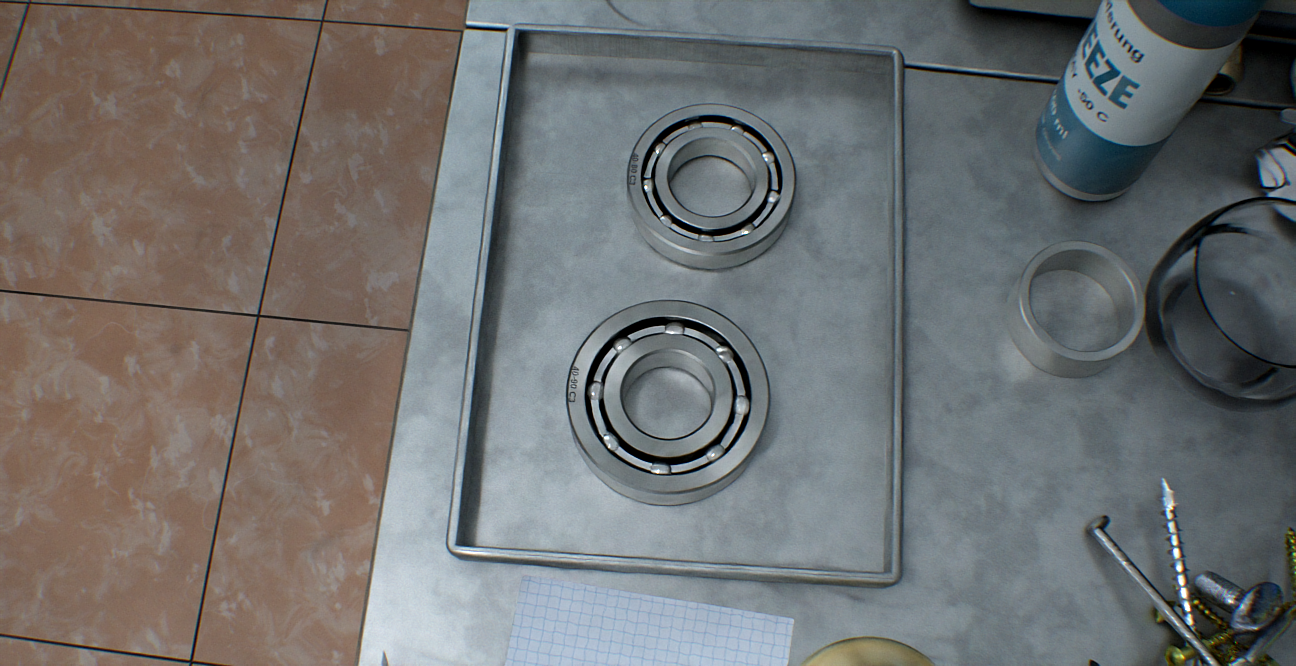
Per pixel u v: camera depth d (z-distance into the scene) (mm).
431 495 611
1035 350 617
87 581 1458
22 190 1615
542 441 616
